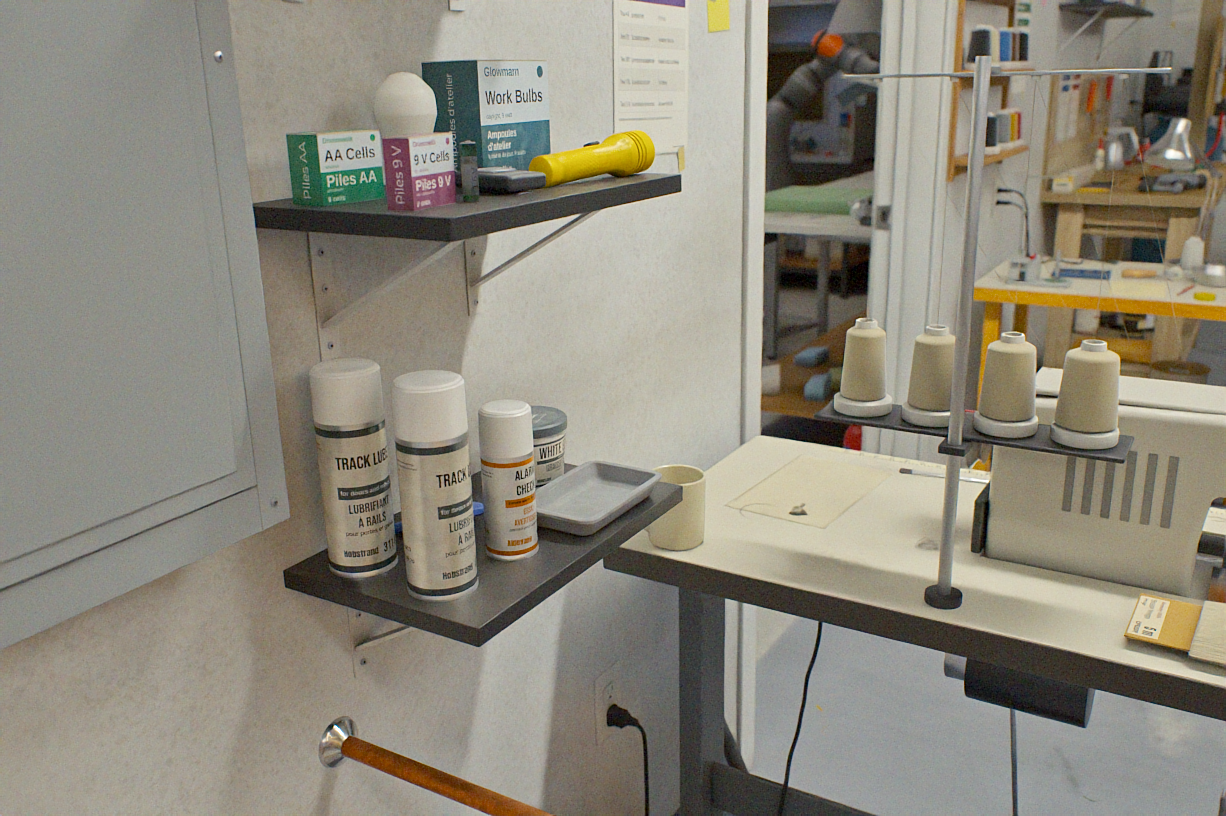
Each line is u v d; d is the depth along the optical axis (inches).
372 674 46.39
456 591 38.38
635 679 68.10
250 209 32.65
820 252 214.56
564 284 55.11
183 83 29.88
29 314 27.01
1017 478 53.44
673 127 62.56
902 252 115.23
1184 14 240.28
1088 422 46.04
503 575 40.17
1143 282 122.51
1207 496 49.17
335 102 40.23
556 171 39.88
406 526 37.94
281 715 42.09
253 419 33.84
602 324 58.85
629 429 63.04
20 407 27.13
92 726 34.92
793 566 54.60
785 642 106.25
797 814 63.68
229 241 32.15
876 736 90.96
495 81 42.19
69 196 27.49
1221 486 48.71
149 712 36.75
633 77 58.03
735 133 69.88
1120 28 212.28
